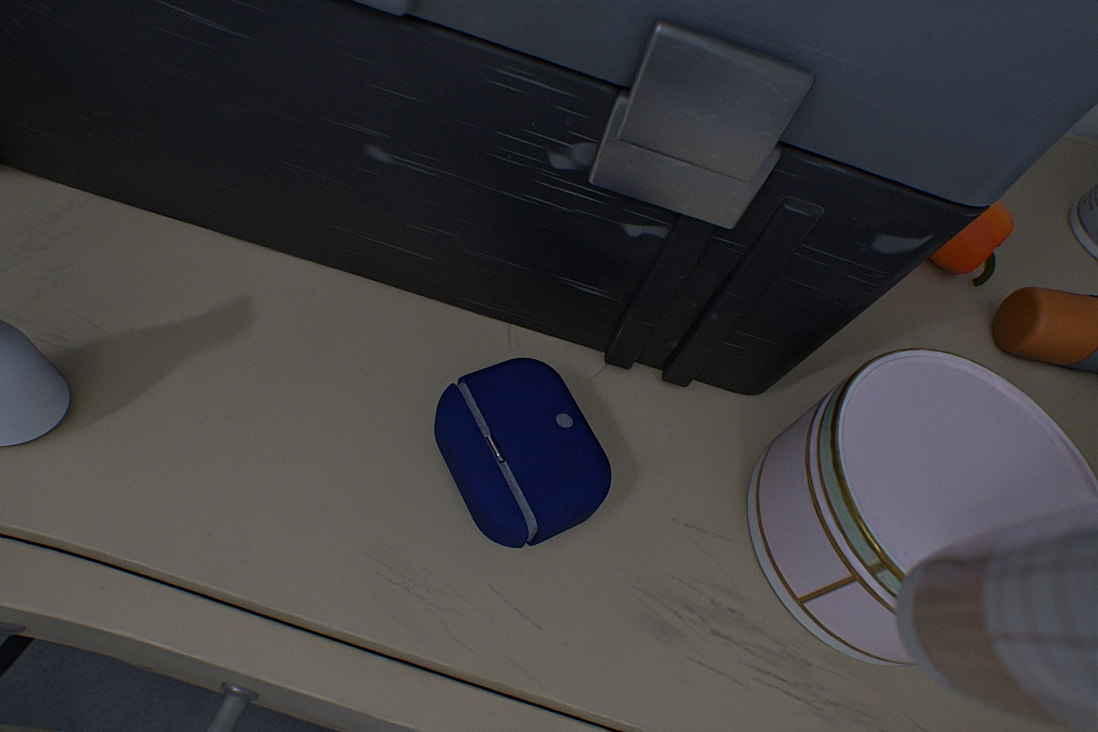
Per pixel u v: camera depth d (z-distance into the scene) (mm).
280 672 221
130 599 221
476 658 222
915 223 193
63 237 261
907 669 252
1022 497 227
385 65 187
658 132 179
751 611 250
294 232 262
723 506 268
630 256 232
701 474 272
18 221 261
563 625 233
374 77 191
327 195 239
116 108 225
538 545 244
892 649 229
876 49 157
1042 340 319
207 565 218
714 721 229
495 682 221
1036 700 52
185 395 243
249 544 224
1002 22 149
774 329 248
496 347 280
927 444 229
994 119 165
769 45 161
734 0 154
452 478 249
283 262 277
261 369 253
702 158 183
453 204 229
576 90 181
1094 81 156
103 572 223
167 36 195
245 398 247
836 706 240
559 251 237
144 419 236
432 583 230
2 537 224
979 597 55
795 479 235
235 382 249
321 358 261
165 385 243
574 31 168
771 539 248
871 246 204
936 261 350
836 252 210
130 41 200
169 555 217
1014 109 162
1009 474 230
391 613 223
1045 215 405
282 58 193
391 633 220
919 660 73
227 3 181
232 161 235
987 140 169
